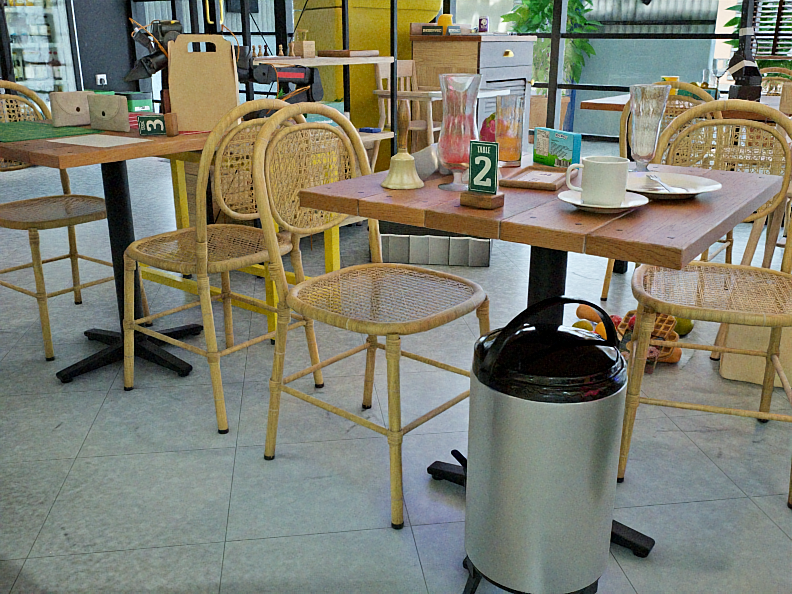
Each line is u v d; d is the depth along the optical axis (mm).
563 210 1259
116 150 1925
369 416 2171
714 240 1177
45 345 2519
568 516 1280
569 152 1609
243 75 2540
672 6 7141
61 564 1561
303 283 1849
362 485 1838
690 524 1695
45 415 2171
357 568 1552
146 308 2811
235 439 2045
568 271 3512
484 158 1265
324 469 1905
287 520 1705
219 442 2030
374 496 1795
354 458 1955
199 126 2267
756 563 1570
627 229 1136
